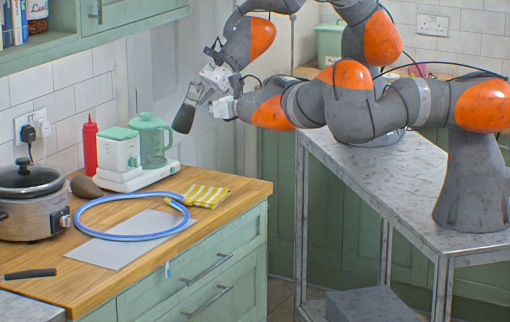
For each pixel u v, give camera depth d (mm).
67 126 3408
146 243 2925
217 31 4174
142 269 2807
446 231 3070
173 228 2982
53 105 3329
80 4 2872
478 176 3034
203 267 3148
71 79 3385
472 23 4541
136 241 2938
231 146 4416
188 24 3975
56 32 2892
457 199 3076
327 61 4700
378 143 3789
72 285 2681
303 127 3065
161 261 2883
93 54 3463
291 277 4783
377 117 2870
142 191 3308
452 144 3089
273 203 4635
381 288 4147
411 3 4655
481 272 4234
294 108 3025
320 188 4501
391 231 4261
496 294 4220
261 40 3476
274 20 4524
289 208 4610
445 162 3637
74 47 2881
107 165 3262
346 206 4453
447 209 3095
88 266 2789
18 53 2688
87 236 2976
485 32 4523
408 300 4510
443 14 4596
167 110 3950
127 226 3038
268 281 4787
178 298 3036
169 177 3427
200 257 3122
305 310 4197
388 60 3699
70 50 2868
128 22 3077
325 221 4537
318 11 4879
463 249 2950
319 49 4699
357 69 2858
